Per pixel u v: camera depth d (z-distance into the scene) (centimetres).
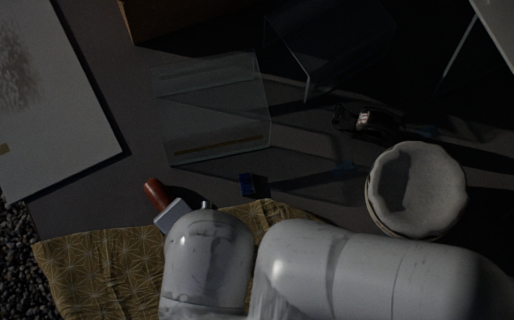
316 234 69.6
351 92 123.2
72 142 120.3
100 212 117.8
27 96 122.5
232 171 119.6
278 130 121.4
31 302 180.4
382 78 123.9
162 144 120.8
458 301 61.8
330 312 67.5
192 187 118.9
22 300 178.6
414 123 121.7
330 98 122.9
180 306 74.1
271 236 71.3
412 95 123.1
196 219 74.6
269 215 117.5
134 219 117.5
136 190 118.7
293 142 120.9
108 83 123.7
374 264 65.6
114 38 125.9
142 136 121.2
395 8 127.3
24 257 181.9
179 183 119.0
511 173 119.5
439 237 108.7
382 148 120.6
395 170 109.6
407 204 108.6
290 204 118.1
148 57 124.9
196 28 126.4
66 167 119.2
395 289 64.1
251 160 120.1
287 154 120.3
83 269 115.2
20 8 126.8
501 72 124.2
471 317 62.0
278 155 120.3
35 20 126.2
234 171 119.6
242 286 75.2
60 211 117.8
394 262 65.0
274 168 119.7
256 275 71.4
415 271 63.9
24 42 125.1
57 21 126.1
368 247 67.0
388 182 109.0
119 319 113.2
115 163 119.9
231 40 125.8
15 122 121.2
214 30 126.3
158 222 85.1
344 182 119.1
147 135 121.2
